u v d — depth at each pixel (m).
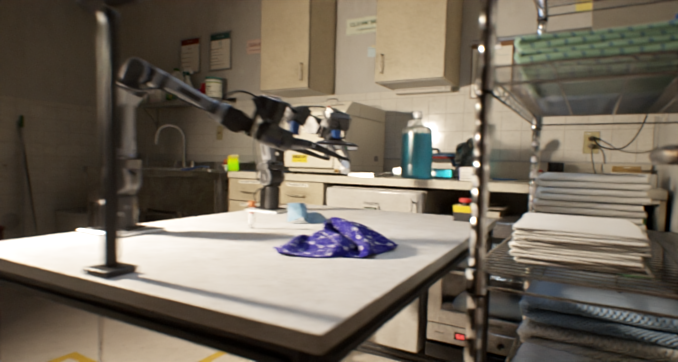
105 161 0.729
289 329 0.525
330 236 0.992
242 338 0.574
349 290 0.680
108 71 0.713
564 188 1.040
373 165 2.689
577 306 0.974
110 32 0.712
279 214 1.620
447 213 2.362
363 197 2.320
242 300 0.619
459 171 2.111
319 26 2.886
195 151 3.795
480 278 0.714
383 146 2.801
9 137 3.628
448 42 2.408
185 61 3.815
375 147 2.700
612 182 0.995
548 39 0.759
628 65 0.706
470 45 2.605
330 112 1.399
